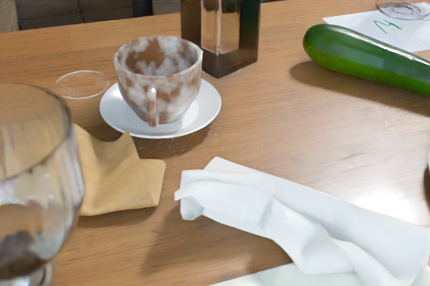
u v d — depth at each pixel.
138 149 0.509
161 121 0.525
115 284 0.384
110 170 0.471
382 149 0.514
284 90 0.598
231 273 0.393
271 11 0.770
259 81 0.613
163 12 2.566
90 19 2.493
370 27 0.730
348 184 0.473
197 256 0.405
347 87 0.604
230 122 0.547
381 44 0.589
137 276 0.390
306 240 0.395
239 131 0.535
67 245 0.413
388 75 0.583
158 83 0.482
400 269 0.372
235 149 0.511
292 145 0.517
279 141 0.522
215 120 0.549
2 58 0.649
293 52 0.670
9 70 0.626
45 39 0.690
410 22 0.745
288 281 0.387
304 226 0.395
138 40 0.537
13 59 0.647
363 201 0.456
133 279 0.388
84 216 0.438
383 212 0.445
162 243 0.415
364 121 0.551
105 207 0.429
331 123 0.548
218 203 0.405
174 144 0.516
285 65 0.643
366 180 0.478
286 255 0.407
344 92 0.596
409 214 0.444
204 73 0.626
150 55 0.553
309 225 0.397
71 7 2.600
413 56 0.575
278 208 0.401
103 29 0.716
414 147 0.517
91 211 0.429
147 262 0.400
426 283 0.387
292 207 0.415
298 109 0.567
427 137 0.530
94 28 0.718
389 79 0.586
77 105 0.569
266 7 0.781
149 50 0.549
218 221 0.432
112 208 0.430
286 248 0.386
